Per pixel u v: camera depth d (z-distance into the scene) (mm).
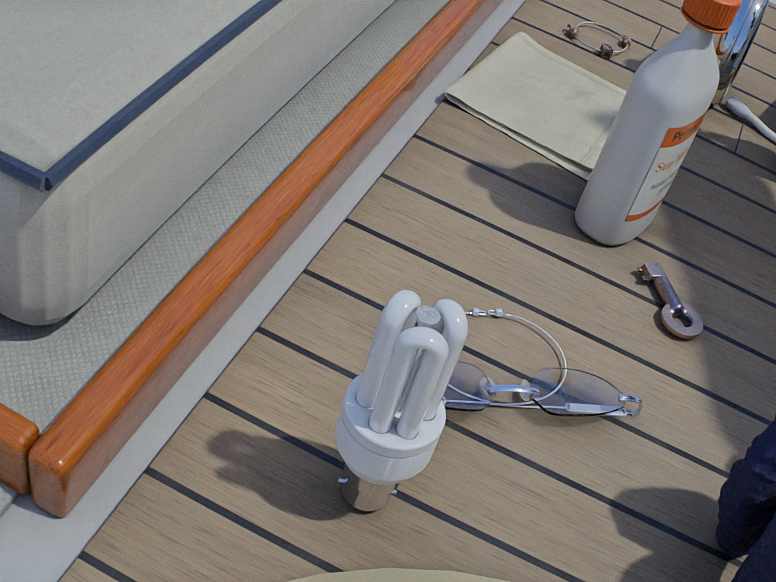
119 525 427
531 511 482
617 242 632
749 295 637
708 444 538
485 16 798
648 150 581
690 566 479
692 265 644
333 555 442
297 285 551
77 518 430
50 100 424
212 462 461
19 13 464
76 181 424
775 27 942
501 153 680
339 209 610
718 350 593
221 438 471
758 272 656
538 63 767
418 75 676
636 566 473
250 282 532
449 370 399
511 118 703
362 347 531
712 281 637
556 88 747
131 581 410
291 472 467
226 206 582
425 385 389
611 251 634
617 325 588
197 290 484
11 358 474
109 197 454
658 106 561
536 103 726
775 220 704
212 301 488
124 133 446
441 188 638
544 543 471
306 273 559
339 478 461
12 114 414
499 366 544
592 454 516
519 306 580
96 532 427
